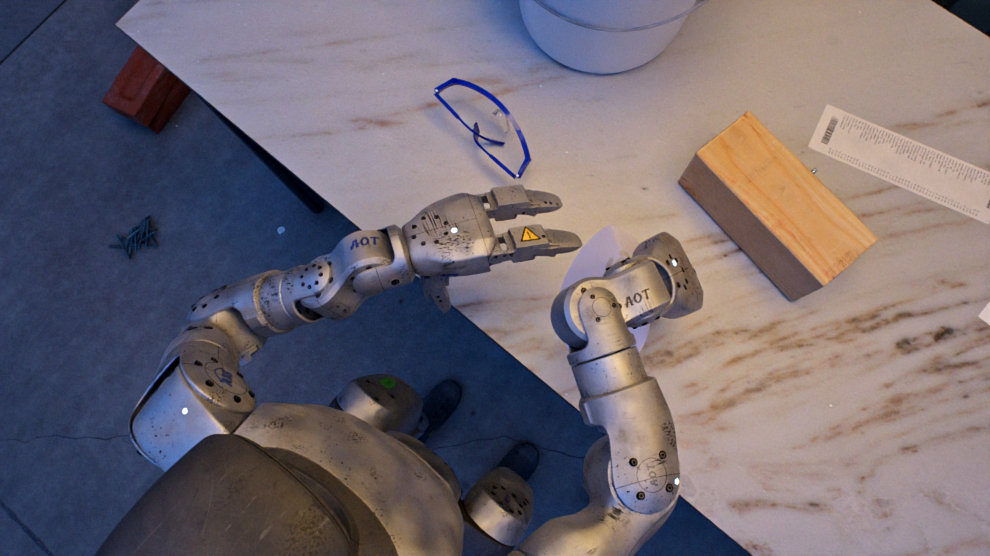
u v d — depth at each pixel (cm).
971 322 80.4
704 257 83.5
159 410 51.2
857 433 78.2
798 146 86.1
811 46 89.0
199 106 180.3
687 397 79.9
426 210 65.7
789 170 76.2
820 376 79.8
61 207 175.6
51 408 164.3
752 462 78.0
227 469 31.9
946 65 87.7
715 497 77.3
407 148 88.2
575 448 157.2
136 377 165.1
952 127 85.8
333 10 93.1
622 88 88.8
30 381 166.0
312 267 64.4
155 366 165.5
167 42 93.1
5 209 176.1
